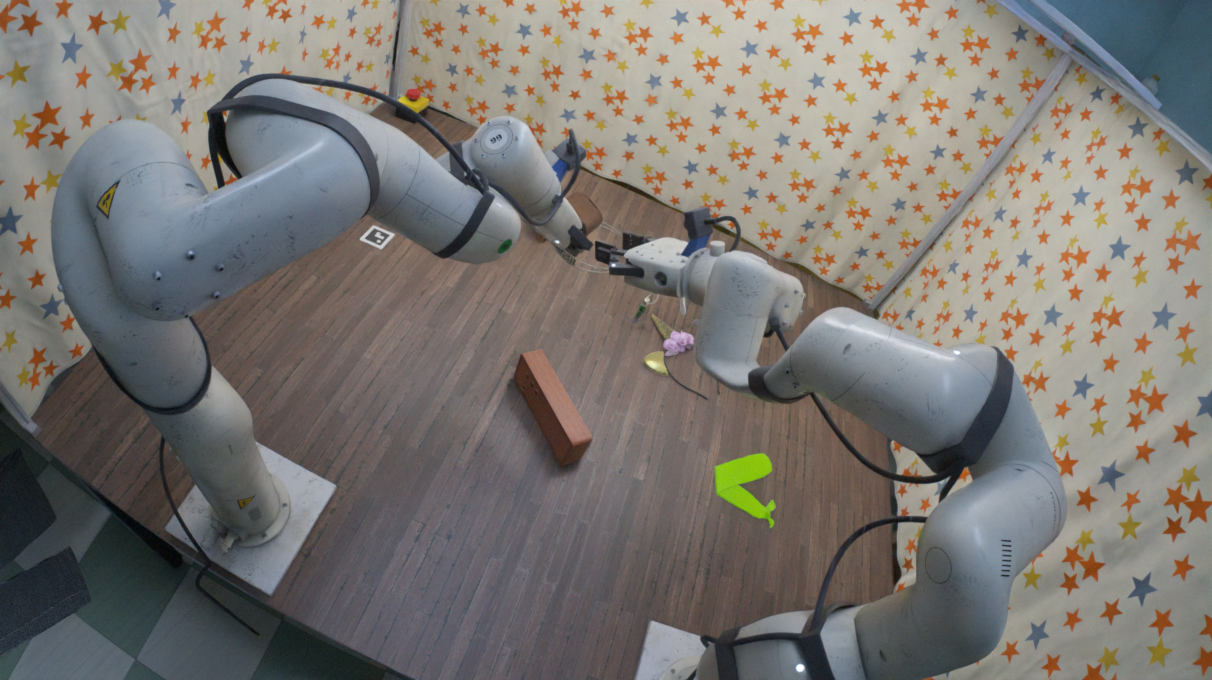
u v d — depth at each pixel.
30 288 0.602
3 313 0.566
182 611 1.132
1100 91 0.824
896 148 1.261
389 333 1.008
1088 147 0.849
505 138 0.589
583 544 0.862
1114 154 0.762
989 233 1.119
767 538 0.964
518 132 0.589
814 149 1.327
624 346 1.164
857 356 0.428
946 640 0.323
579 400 1.043
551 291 1.204
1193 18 1.182
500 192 0.592
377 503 0.802
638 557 0.874
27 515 1.077
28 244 0.570
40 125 0.523
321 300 1.006
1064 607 0.579
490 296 1.142
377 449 0.858
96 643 0.981
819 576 0.939
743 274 0.572
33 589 0.974
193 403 0.441
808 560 0.956
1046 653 0.568
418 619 0.711
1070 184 0.877
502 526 0.842
